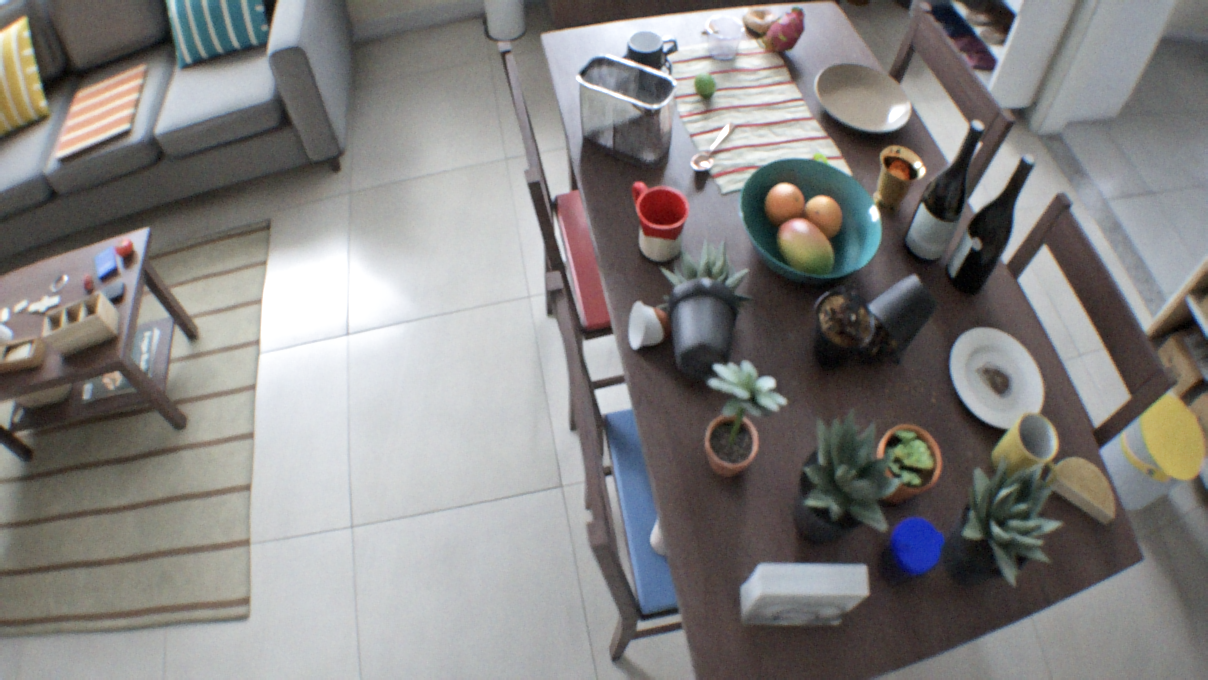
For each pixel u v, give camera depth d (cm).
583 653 163.0
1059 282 211.6
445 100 268.1
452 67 279.5
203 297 224.0
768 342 115.3
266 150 230.6
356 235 234.1
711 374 107.3
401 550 178.0
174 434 197.4
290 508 184.7
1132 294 207.8
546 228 126.7
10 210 211.2
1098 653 150.1
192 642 165.5
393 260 227.4
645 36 147.9
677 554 98.2
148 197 231.8
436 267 224.8
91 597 170.6
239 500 185.5
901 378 110.6
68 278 176.1
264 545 179.4
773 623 91.9
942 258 122.9
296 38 200.1
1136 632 151.0
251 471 190.1
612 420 144.1
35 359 158.4
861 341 102.4
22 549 178.0
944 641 88.7
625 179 135.5
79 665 160.9
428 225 234.4
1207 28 282.7
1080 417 104.6
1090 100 244.2
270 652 164.5
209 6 210.9
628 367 114.2
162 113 215.6
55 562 176.1
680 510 101.6
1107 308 103.9
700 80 143.9
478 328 212.0
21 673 158.4
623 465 139.0
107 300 161.7
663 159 137.1
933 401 108.0
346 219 238.3
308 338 213.3
